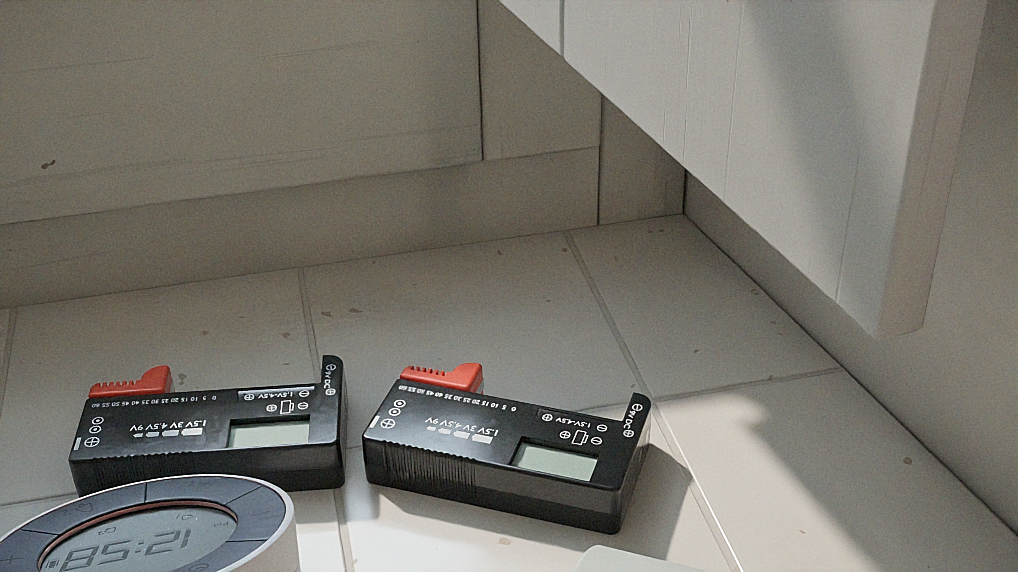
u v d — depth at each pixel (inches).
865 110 13.09
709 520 20.17
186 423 20.85
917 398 21.47
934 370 20.84
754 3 14.56
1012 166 18.02
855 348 22.86
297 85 23.71
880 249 13.43
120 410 21.17
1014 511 19.80
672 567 18.35
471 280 25.83
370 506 20.56
